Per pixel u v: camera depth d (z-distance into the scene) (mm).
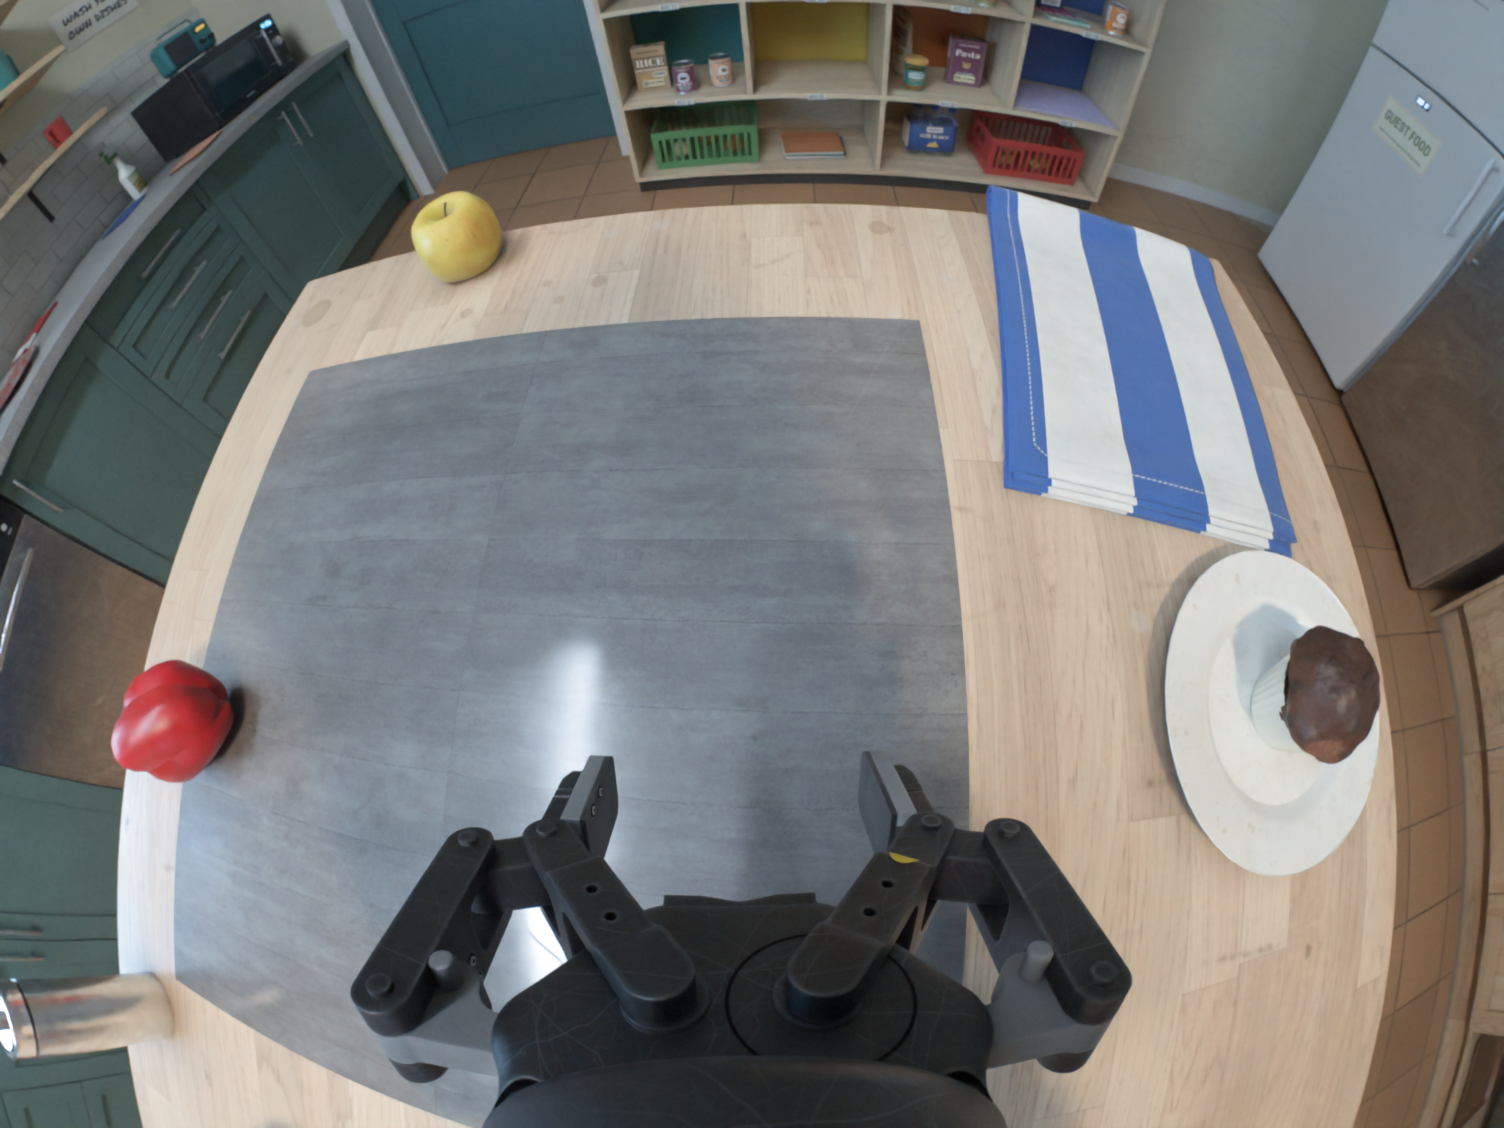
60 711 787
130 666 1032
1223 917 205
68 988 147
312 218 1559
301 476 368
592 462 341
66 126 595
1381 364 1048
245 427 404
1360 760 205
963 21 1344
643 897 248
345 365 410
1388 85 538
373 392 391
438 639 307
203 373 1243
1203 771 224
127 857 264
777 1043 70
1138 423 309
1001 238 378
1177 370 324
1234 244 1654
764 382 351
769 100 1787
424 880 104
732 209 429
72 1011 137
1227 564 261
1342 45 719
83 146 771
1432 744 863
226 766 287
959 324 360
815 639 288
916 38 1451
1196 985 194
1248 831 208
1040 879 100
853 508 313
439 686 296
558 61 1766
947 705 269
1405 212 734
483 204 387
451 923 94
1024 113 1389
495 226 403
